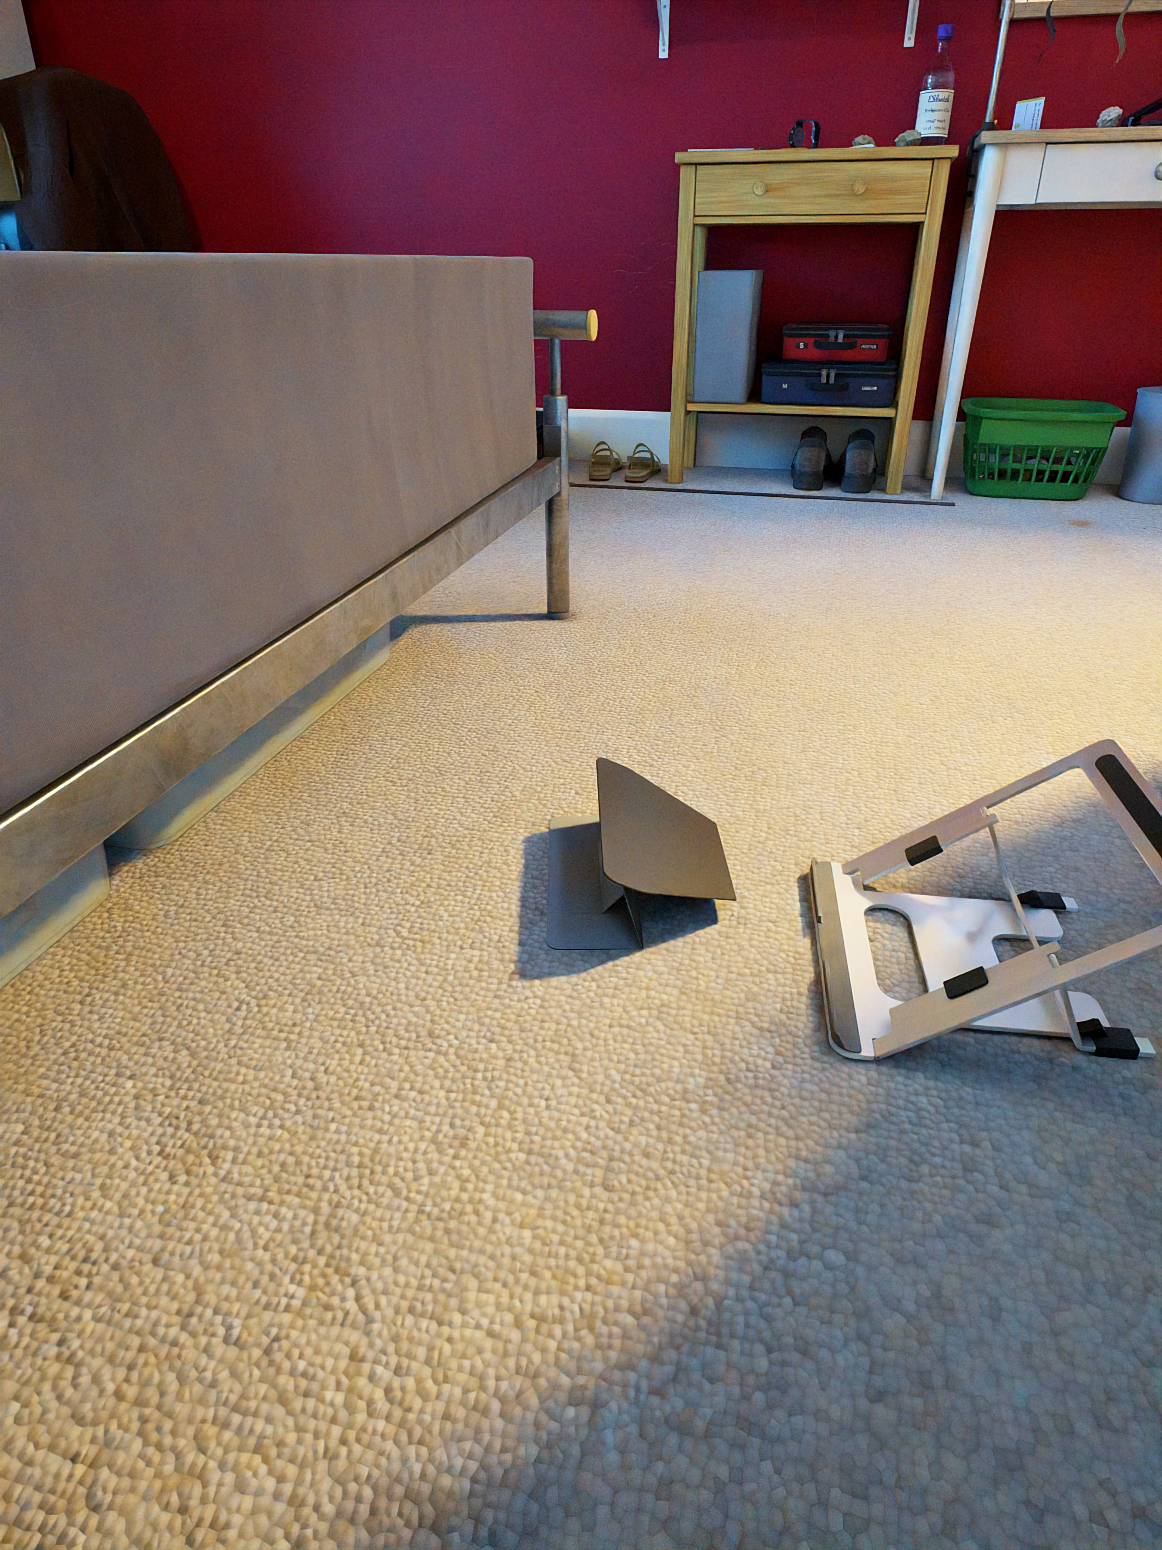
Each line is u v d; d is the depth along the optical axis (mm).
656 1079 702
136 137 2613
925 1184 622
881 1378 514
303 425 794
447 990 788
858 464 2426
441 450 1066
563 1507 461
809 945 839
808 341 2394
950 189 2369
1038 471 2391
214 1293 557
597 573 1835
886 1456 481
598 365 2757
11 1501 464
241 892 910
